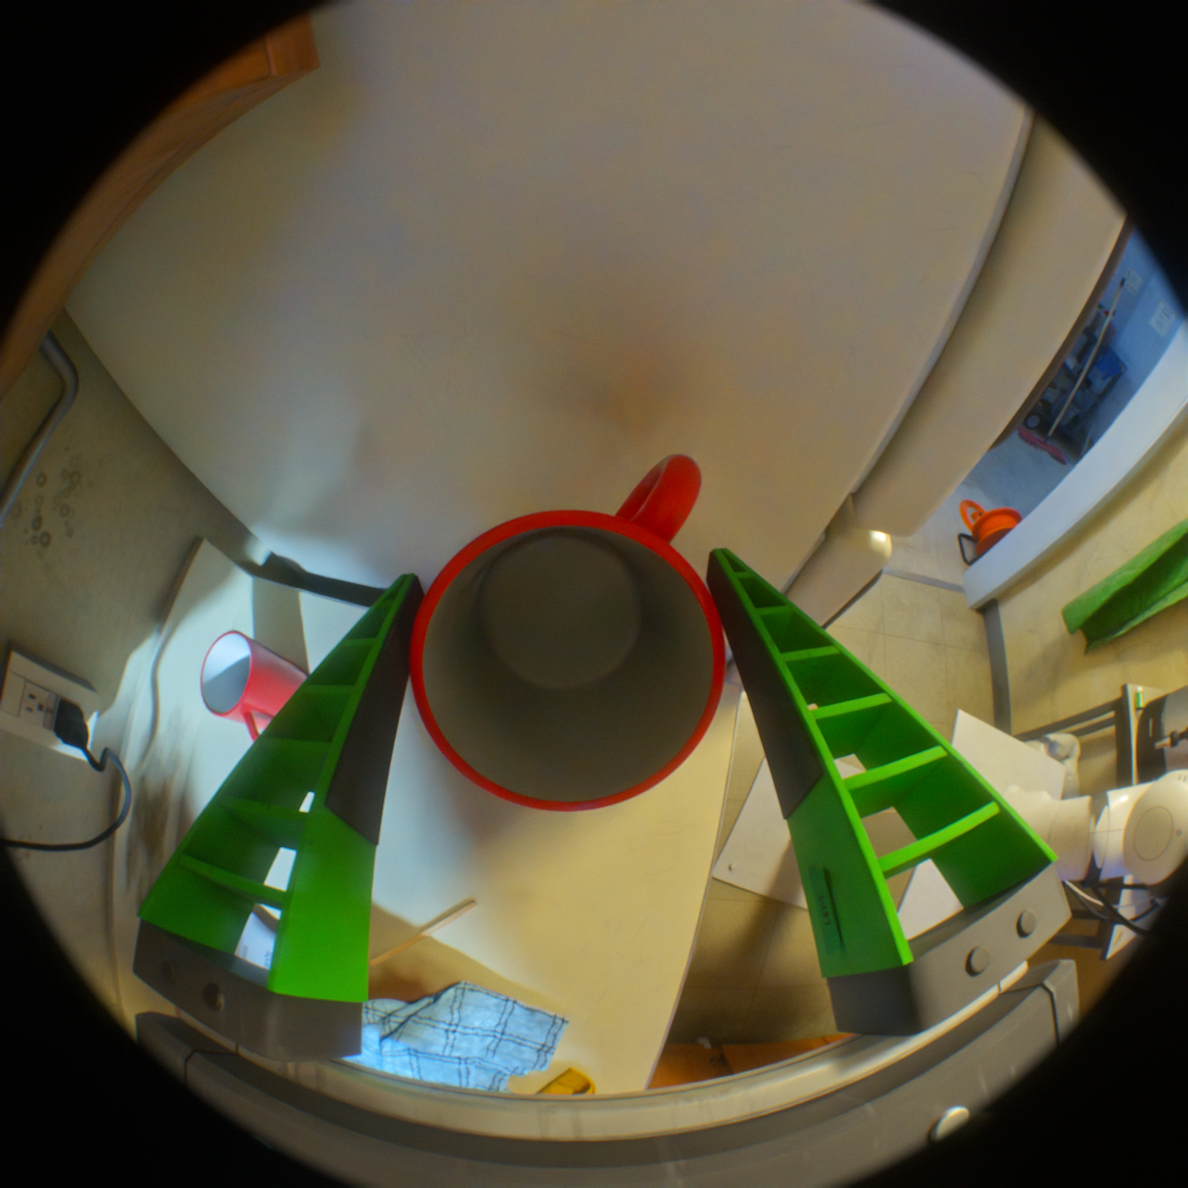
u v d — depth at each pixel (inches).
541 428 7.41
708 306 4.66
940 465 5.63
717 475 7.55
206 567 13.84
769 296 4.27
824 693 3.44
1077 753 24.69
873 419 5.41
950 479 5.78
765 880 38.77
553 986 9.86
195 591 13.33
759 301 4.38
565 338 5.58
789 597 11.59
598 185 3.40
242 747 13.33
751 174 2.90
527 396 6.76
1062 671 32.00
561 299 4.98
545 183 3.43
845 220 3.01
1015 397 3.86
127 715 9.80
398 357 6.25
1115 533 24.09
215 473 10.98
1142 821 3.97
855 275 3.59
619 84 2.17
